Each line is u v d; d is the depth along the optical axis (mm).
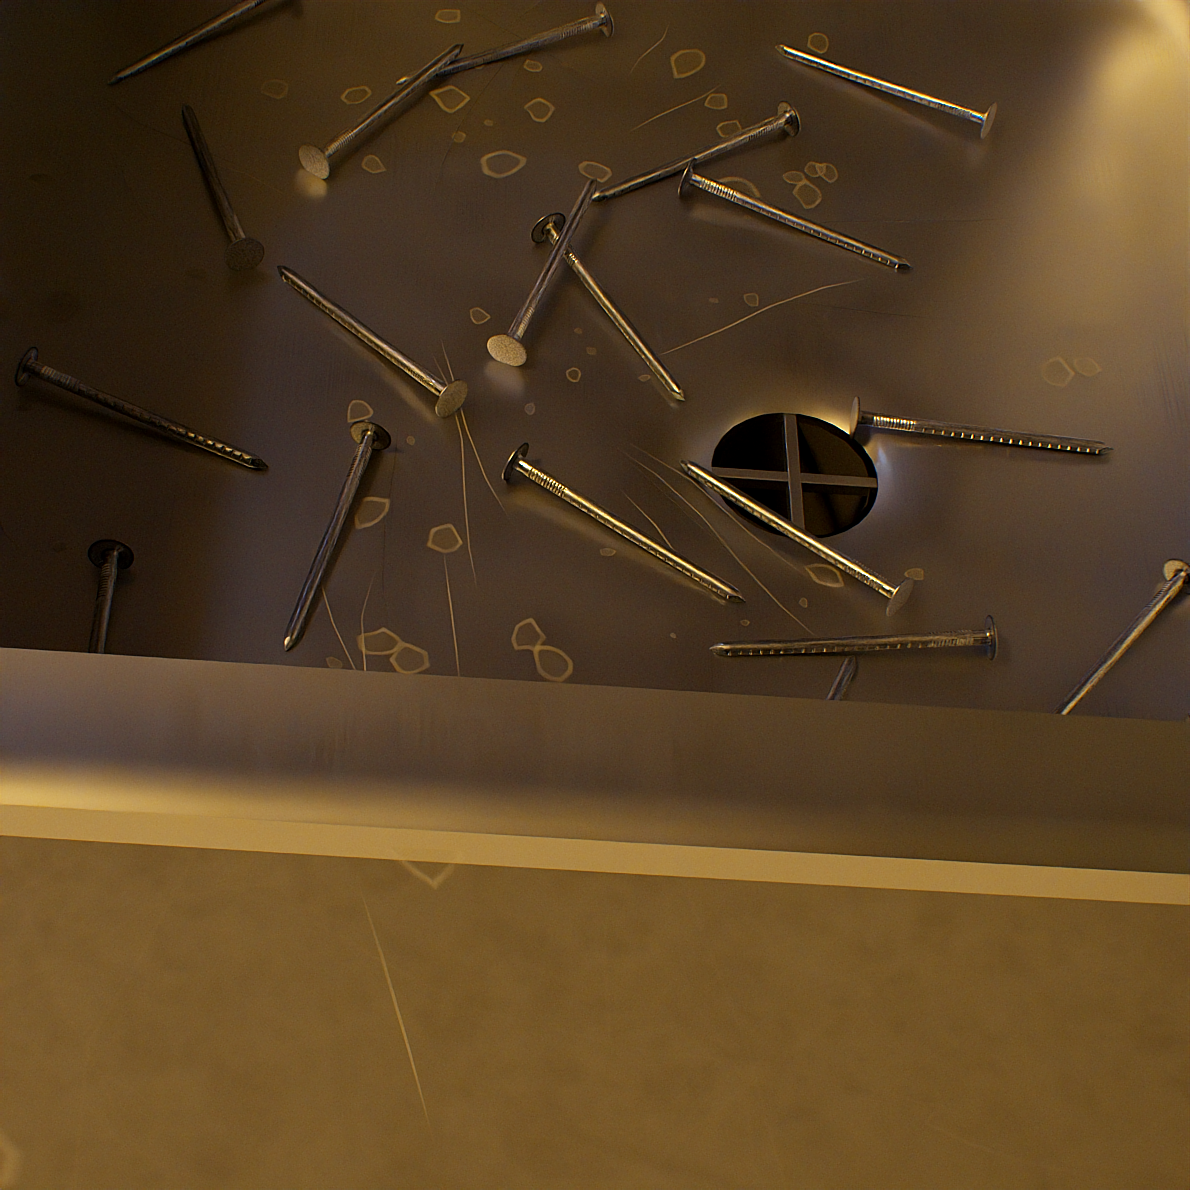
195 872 258
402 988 251
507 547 531
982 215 612
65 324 562
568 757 268
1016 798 270
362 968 252
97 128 605
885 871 264
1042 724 276
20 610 509
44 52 622
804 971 256
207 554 523
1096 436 567
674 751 270
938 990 256
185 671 271
